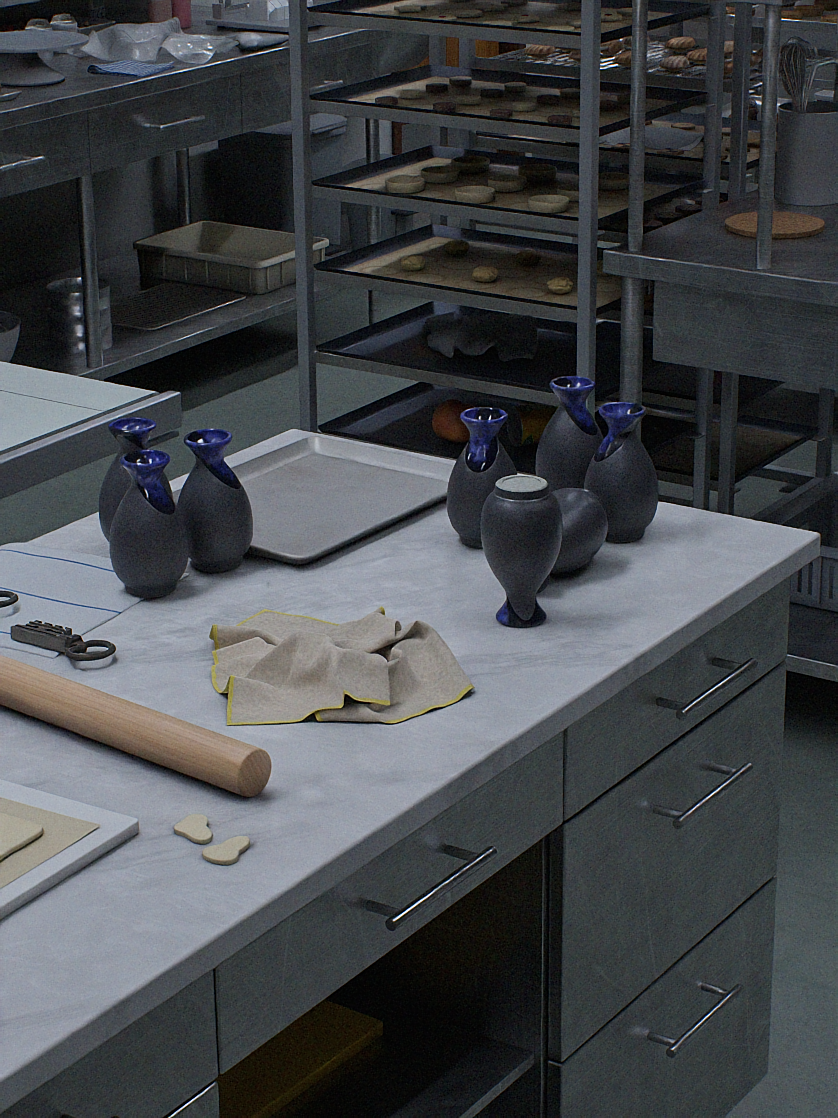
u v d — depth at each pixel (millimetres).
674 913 2777
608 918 2639
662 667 2633
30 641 2544
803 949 3659
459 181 4593
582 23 4069
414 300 7210
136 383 6442
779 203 4460
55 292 5937
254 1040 2110
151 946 1964
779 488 5611
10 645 2546
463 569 2743
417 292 4444
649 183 4570
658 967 2768
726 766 2770
